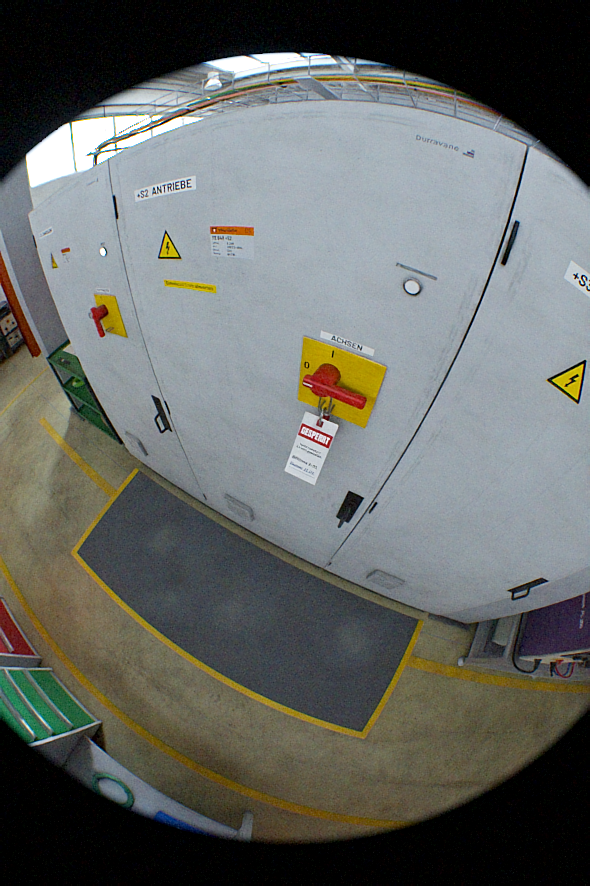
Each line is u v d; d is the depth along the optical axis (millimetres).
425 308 348
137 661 1234
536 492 445
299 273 404
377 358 459
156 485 2005
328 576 1701
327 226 319
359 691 1229
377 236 300
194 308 568
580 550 445
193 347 674
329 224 315
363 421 581
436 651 1359
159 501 1931
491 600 899
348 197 269
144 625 1392
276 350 558
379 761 877
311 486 895
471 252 247
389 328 406
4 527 1563
